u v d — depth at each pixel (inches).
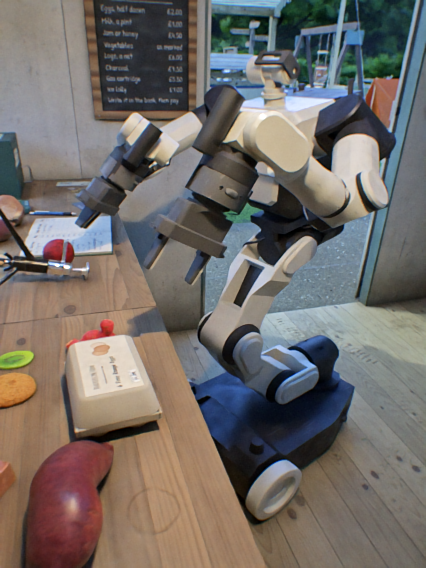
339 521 55.33
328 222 31.39
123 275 40.10
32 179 66.99
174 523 18.41
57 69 65.50
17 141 68.52
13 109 66.34
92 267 41.51
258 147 24.01
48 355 28.83
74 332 31.38
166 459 21.42
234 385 68.66
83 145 71.47
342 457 64.53
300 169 25.94
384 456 64.89
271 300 52.87
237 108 24.30
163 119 73.05
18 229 50.48
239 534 18.04
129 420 22.00
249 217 168.20
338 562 50.69
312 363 65.04
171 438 22.64
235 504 19.29
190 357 85.94
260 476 52.64
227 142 24.93
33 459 21.22
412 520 55.68
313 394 67.18
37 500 16.19
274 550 51.78
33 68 64.60
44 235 47.75
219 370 82.46
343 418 65.65
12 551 17.18
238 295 54.02
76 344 25.08
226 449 56.04
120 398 21.51
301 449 58.63
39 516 15.72
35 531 15.52
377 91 376.39
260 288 49.79
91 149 72.10
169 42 67.47
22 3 60.69
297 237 50.22
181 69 69.72
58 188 67.46
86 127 70.34
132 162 36.78
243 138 24.34
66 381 26.51
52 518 15.47
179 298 90.46
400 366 84.87
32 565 15.27
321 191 28.37
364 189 29.81
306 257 51.16
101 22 63.81
